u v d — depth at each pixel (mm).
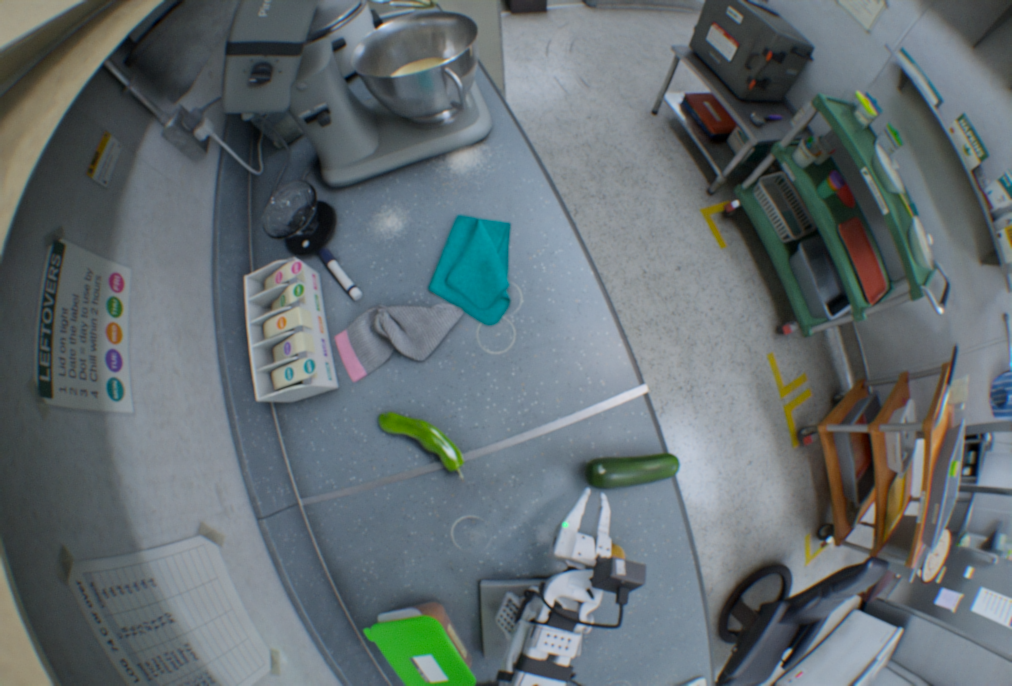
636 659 392
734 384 1314
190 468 318
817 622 656
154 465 260
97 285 220
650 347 1379
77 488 121
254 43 261
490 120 559
